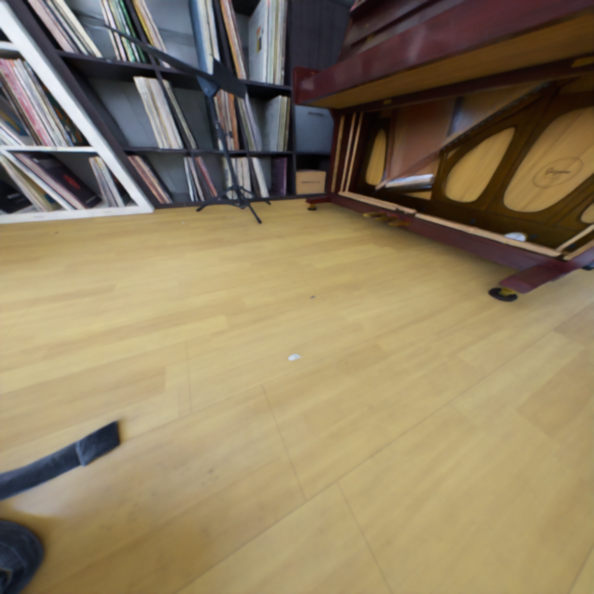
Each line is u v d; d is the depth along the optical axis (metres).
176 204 1.309
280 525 0.219
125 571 0.193
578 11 0.275
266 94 1.198
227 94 1.017
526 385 0.360
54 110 0.796
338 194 1.371
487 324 0.487
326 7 0.916
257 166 1.341
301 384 0.351
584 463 0.270
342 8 0.938
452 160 0.835
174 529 0.215
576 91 0.541
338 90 0.670
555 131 0.596
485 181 0.786
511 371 0.382
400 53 0.473
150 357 0.388
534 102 0.600
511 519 0.227
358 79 0.591
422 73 0.509
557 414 0.320
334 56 1.058
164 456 0.265
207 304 0.523
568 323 0.497
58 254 0.735
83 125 0.858
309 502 0.234
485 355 0.411
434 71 0.494
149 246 0.813
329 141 1.409
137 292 0.558
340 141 1.080
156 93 0.920
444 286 0.621
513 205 0.744
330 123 1.320
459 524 0.223
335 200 1.301
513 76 0.476
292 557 0.202
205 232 0.961
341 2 0.922
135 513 0.223
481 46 0.371
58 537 0.209
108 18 0.766
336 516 0.225
